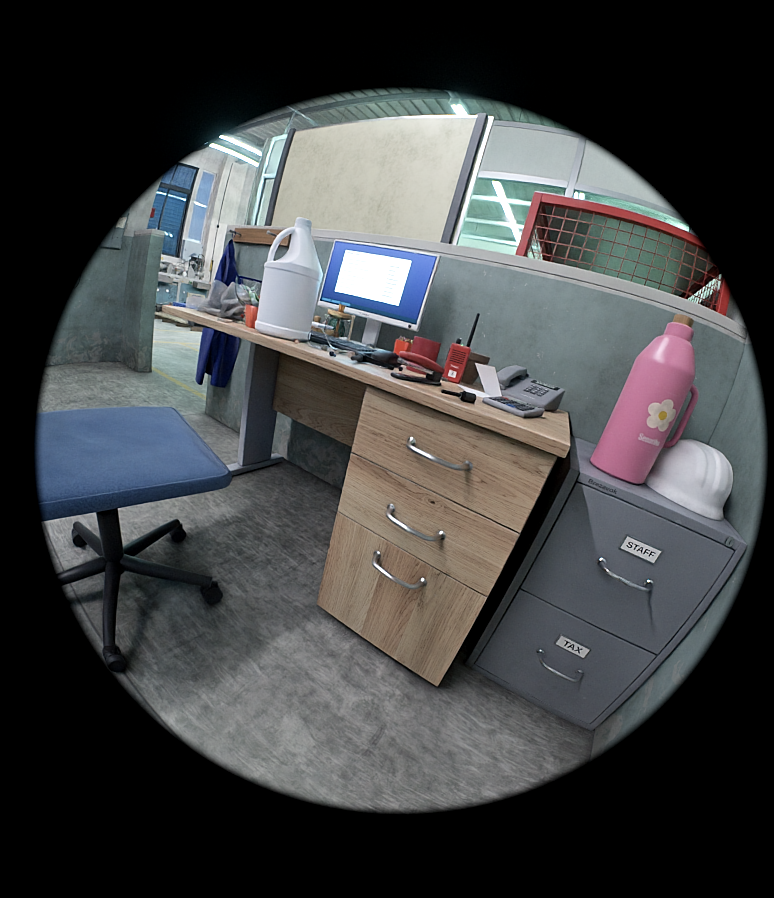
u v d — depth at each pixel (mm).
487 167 2051
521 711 770
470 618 679
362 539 779
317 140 1456
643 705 596
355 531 784
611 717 698
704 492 603
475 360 950
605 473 698
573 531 676
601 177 1734
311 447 1673
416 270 1087
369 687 749
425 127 1205
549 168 1870
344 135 1383
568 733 720
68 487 454
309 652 795
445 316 1214
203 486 621
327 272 1229
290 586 984
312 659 779
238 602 871
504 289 1096
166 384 2398
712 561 549
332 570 851
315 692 701
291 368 1417
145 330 2407
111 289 2318
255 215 3118
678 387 595
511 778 590
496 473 592
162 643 684
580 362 1031
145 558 896
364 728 651
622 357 968
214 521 1154
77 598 675
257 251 1599
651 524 599
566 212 1068
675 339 594
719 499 596
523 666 792
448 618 706
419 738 657
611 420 704
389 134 1284
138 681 571
